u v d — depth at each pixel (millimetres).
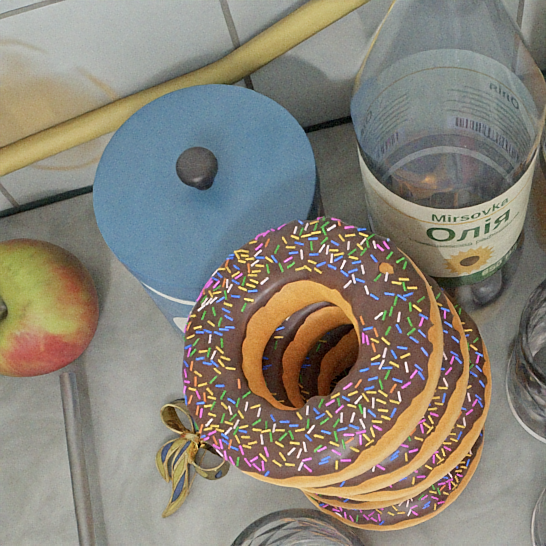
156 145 414
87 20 414
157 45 445
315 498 460
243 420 354
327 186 545
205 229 406
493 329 528
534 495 508
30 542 500
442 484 476
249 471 354
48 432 512
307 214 408
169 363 521
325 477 353
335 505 457
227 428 356
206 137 415
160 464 503
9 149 475
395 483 409
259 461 349
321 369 431
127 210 407
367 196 416
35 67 433
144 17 424
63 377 498
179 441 505
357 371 348
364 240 359
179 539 501
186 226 406
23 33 409
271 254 364
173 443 505
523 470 511
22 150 474
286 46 440
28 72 434
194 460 506
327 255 358
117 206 408
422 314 349
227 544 501
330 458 343
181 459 501
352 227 363
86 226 538
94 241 536
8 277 461
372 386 343
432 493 475
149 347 523
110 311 527
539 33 522
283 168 412
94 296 493
